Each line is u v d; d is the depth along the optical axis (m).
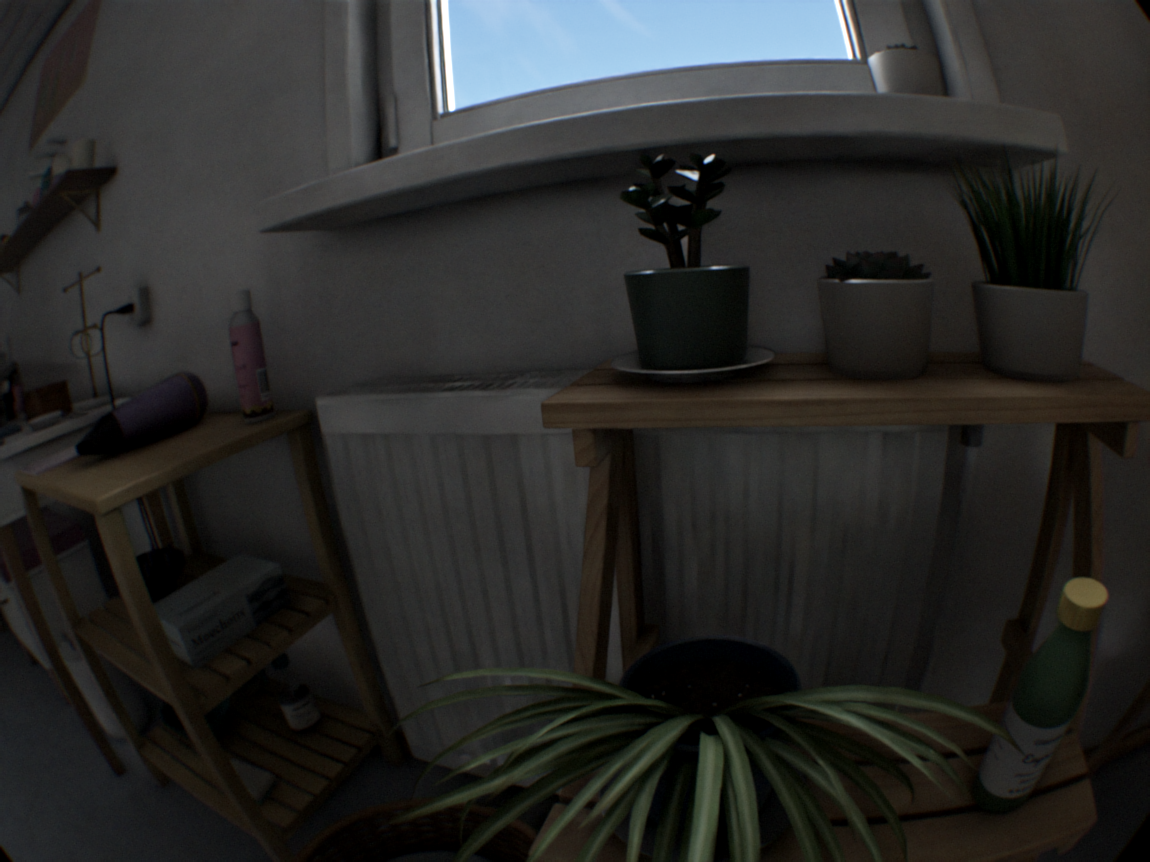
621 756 0.244
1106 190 0.412
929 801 0.275
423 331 0.773
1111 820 0.365
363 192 0.581
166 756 0.804
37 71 1.106
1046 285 0.310
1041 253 0.285
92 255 1.055
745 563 0.565
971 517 0.586
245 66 0.767
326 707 1.020
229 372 0.934
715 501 0.562
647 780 0.216
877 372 0.355
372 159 0.770
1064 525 0.392
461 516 0.663
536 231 0.685
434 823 0.769
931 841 0.239
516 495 0.630
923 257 0.541
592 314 0.690
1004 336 0.321
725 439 0.541
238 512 1.025
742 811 0.175
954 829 0.240
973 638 0.615
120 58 0.889
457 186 0.590
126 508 1.240
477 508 0.659
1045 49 0.389
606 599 0.472
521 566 0.653
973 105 0.360
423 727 0.811
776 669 0.333
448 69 0.738
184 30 0.798
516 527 0.641
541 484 0.617
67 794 0.683
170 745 0.839
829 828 0.207
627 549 0.552
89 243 1.053
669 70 0.622
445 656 0.738
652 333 0.404
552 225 0.677
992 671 0.612
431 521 0.687
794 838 0.285
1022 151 0.365
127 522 1.259
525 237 0.692
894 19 0.497
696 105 0.451
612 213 0.649
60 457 0.704
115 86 0.911
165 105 0.856
